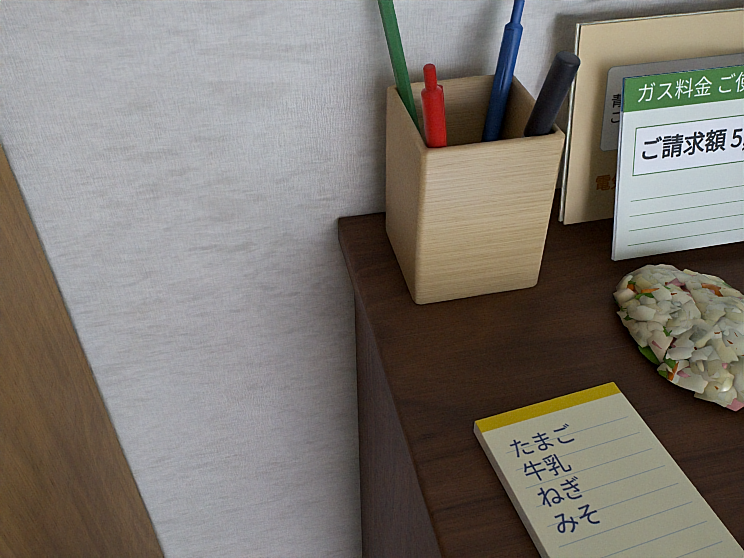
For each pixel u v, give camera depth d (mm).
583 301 406
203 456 599
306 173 443
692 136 401
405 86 384
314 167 441
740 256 436
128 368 516
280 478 644
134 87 384
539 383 360
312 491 668
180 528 660
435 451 329
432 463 324
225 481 628
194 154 418
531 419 333
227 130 413
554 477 309
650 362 370
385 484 501
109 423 529
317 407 591
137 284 469
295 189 449
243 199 445
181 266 468
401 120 368
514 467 313
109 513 490
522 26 382
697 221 422
